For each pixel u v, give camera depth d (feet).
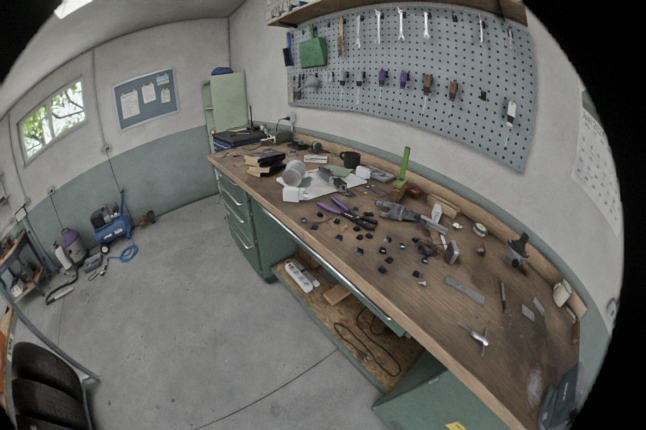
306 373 3.554
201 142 7.679
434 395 1.354
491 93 1.205
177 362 3.578
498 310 1.164
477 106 1.486
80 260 5.465
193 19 4.037
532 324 0.921
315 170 3.329
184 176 8.044
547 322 0.840
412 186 2.836
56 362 1.594
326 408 2.985
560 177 0.786
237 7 3.938
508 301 1.200
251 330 4.304
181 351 3.792
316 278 4.601
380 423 2.617
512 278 1.393
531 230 1.438
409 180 2.977
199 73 5.840
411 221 2.195
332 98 3.484
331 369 3.591
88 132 4.319
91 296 4.627
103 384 2.691
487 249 1.775
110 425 1.972
